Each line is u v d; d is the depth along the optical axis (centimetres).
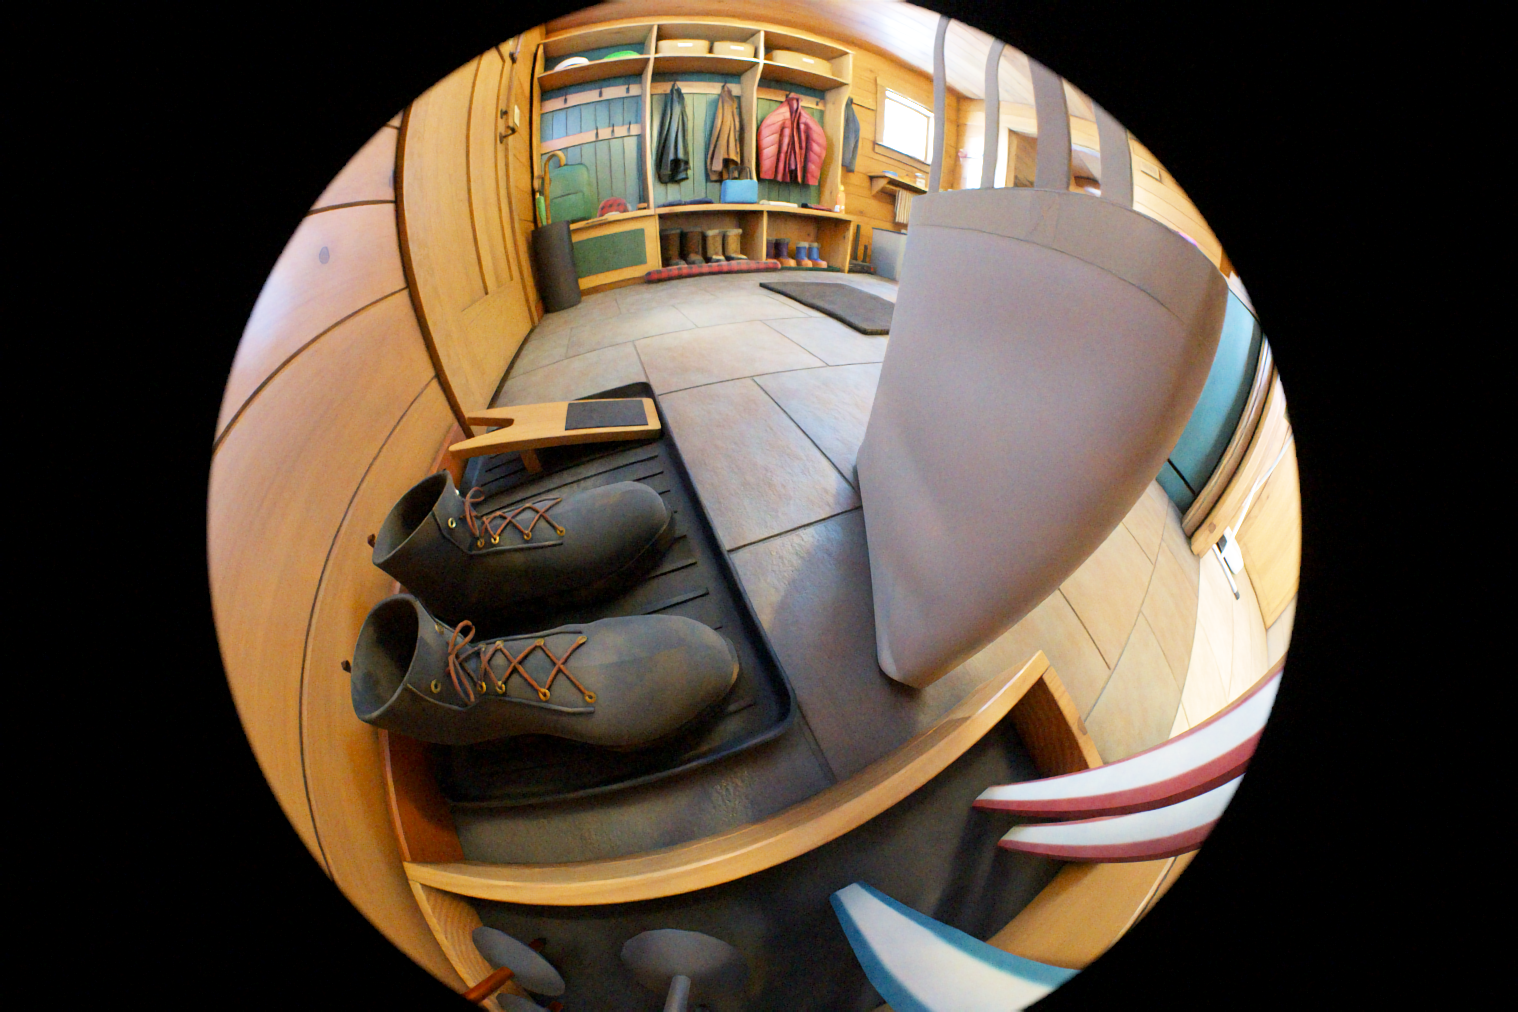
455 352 42.4
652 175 126.9
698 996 5.1
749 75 67.1
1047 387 10.2
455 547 21.5
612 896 10.1
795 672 29.6
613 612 32.3
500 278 71.1
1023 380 11.8
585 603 31.5
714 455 49.0
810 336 85.3
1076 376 8.3
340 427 15.3
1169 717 16.8
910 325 25.7
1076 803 7.9
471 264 47.9
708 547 37.6
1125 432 6.6
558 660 19.4
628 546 30.6
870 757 24.2
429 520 18.2
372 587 19.6
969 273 14.4
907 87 74.5
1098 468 8.2
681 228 156.4
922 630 22.7
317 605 10.6
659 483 44.4
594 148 94.9
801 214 163.1
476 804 15.8
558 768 21.8
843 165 141.7
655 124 94.5
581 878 11.1
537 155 75.3
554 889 9.5
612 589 32.0
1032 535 12.2
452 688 14.0
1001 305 12.2
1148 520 44.4
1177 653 23.0
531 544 25.8
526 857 15.5
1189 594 29.7
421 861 7.4
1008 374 12.9
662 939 8.2
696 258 163.1
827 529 40.5
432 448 37.0
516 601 28.2
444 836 12.4
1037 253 7.9
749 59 49.7
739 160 125.7
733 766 24.0
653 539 33.1
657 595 33.8
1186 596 29.6
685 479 43.0
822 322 96.0
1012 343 12.1
